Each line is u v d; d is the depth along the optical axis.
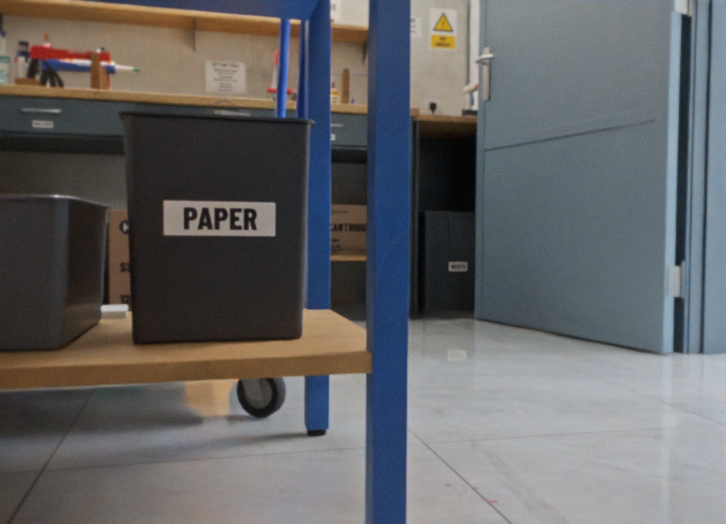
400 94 0.785
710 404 1.540
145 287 0.847
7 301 0.788
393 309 0.792
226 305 0.871
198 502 0.957
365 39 3.668
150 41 3.486
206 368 0.754
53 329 0.801
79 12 3.274
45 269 0.793
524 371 1.890
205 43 3.549
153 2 1.150
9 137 2.816
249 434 1.279
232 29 3.513
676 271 2.161
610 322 2.345
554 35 2.578
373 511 0.795
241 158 0.864
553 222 2.591
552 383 1.740
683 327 2.186
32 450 1.182
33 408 1.463
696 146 2.164
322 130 1.247
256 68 3.615
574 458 1.157
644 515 0.925
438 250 3.359
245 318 0.878
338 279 3.782
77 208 0.854
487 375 1.832
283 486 1.018
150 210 0.842
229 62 3.581
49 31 3.375
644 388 1.694
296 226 0.886
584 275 2.451
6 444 1.215
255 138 0.866
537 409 1.479
